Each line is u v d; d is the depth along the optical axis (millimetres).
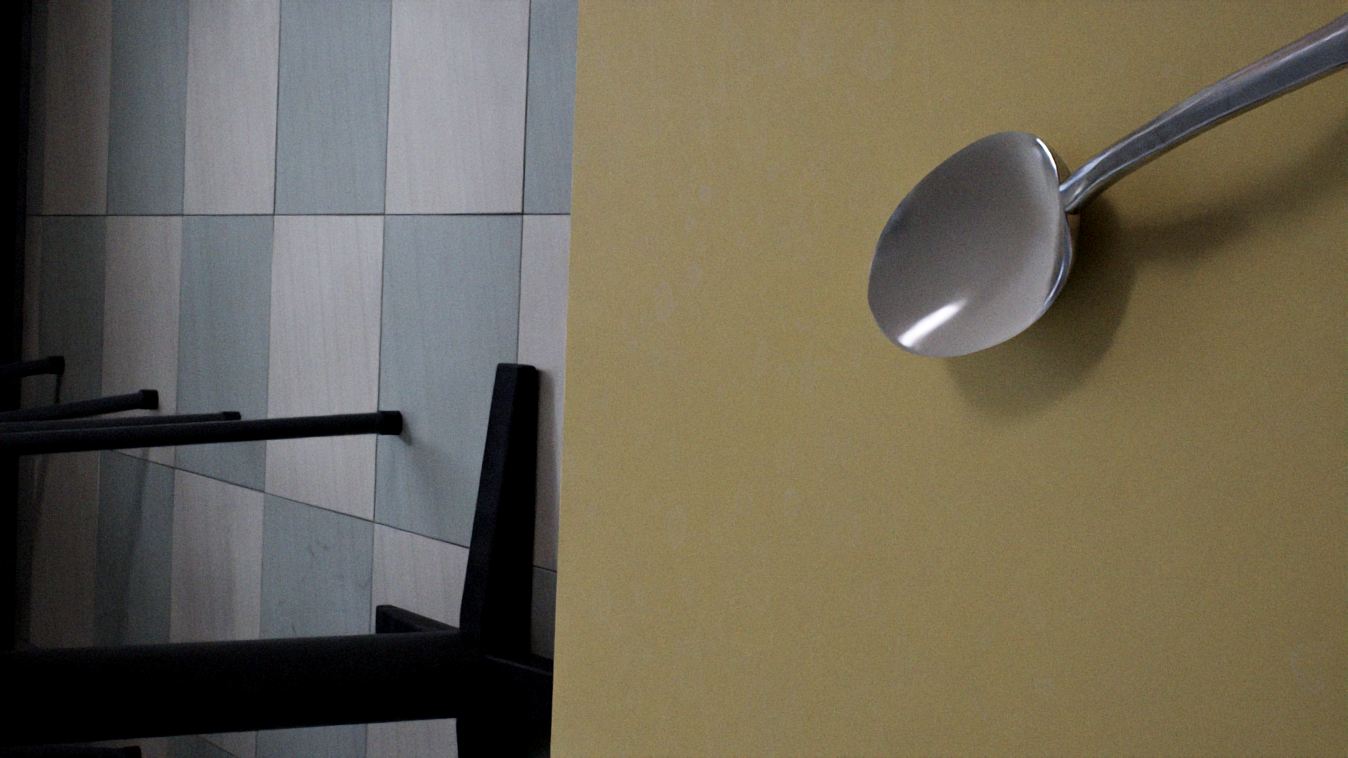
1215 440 326
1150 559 337
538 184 2132
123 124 3157
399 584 2376
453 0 2288
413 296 2358
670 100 453
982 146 360
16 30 3535
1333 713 307
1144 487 338
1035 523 359
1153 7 338
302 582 2595
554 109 2107
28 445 2223
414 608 2345
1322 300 310
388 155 2415
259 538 2707
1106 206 346
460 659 2086
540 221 2127
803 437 413
